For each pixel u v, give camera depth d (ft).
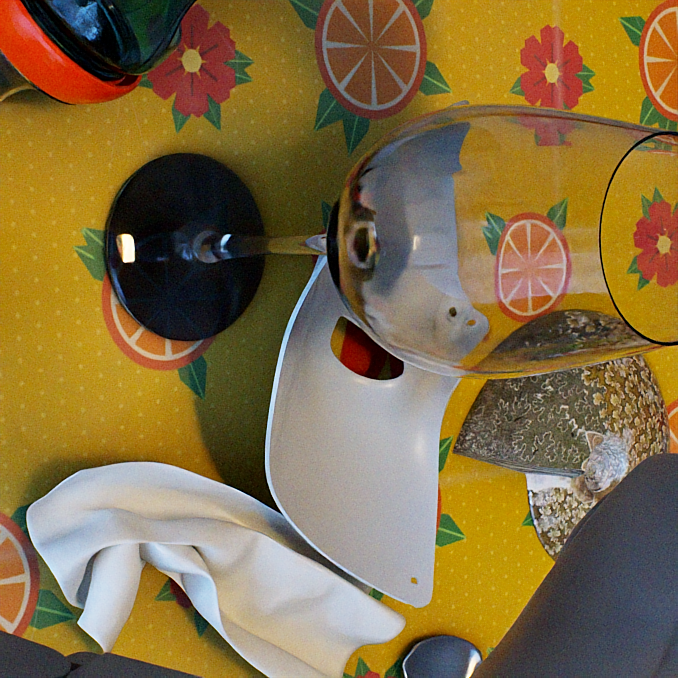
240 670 2.090
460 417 2.311
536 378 2.359
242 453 2.079
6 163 1.859
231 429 2.067
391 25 2.205
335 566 2.115
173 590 2.022
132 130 1.961
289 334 1.823
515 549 2.389
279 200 2.100
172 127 1.996
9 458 1.876
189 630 2.039
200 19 2.015
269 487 1.943
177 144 2.001
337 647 2.148
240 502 2.023
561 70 2.411
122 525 1.874
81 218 1.922
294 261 2.119
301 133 2.118
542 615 0.545
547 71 2.393
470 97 2.300
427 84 2.249
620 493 0.623
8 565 1.879
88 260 1.930
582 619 0.535
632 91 2.509
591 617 0.535
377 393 2.102
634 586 0.547
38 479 1.900
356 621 2.096
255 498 2.094
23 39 1.694
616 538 0.577
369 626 2.102
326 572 2.040
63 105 1.902
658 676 0.509
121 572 1.879
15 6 1.683
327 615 2.097
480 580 2.347
